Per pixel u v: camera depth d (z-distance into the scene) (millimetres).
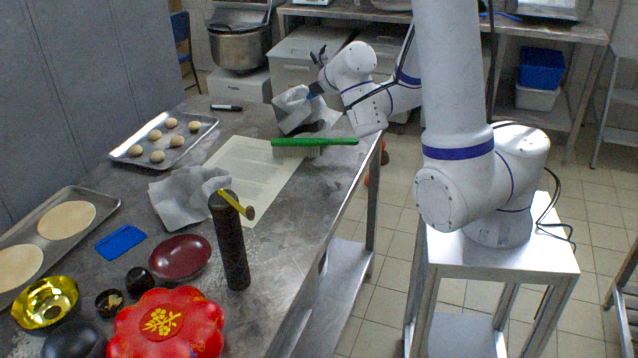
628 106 3034
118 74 1531
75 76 1359
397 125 3116
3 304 961
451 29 839
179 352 775
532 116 2747
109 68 1486
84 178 1397
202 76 4168
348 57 1178
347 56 1179
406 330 1682
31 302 935
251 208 791
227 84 3213
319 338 1610
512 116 2753
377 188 1764
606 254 2132
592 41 2300
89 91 1425
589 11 2714
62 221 1216
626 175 2666
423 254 1482
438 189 955
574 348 1719
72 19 1304
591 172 2707
